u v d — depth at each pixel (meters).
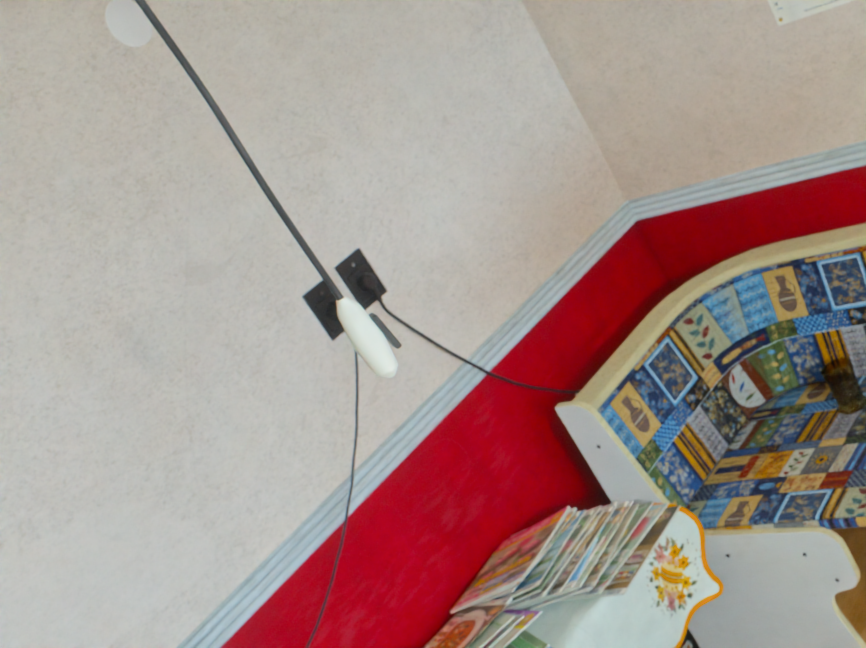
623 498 3.060
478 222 3.063
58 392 2.228
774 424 3.304
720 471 3.222
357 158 2.787
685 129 3.296
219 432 2.471
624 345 3.136
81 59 2.305
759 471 3.140
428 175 2.947
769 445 3.225
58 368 2.231
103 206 2.318
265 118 2.607
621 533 2.826
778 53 3.059
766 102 3.156
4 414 2.152
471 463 2.988
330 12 2.758
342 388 2.710
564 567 2.774
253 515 2.517
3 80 2.192
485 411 3.036
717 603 3.178
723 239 3.473
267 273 2.583
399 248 2.862
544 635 2.688
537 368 3.188
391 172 2.860
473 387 2.997
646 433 3.060
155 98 2.415
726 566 3.074
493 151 3.121
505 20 3.188
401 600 2.794
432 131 2.967
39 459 2.193
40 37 2.248
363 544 2.724
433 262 2.940
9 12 2.208
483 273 3.064
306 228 2.667
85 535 2.247
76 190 2.280
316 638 2.612
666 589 2.874
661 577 2.864
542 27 3.266
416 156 2.922
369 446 2.755
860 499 2.868
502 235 3.124
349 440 2.715
